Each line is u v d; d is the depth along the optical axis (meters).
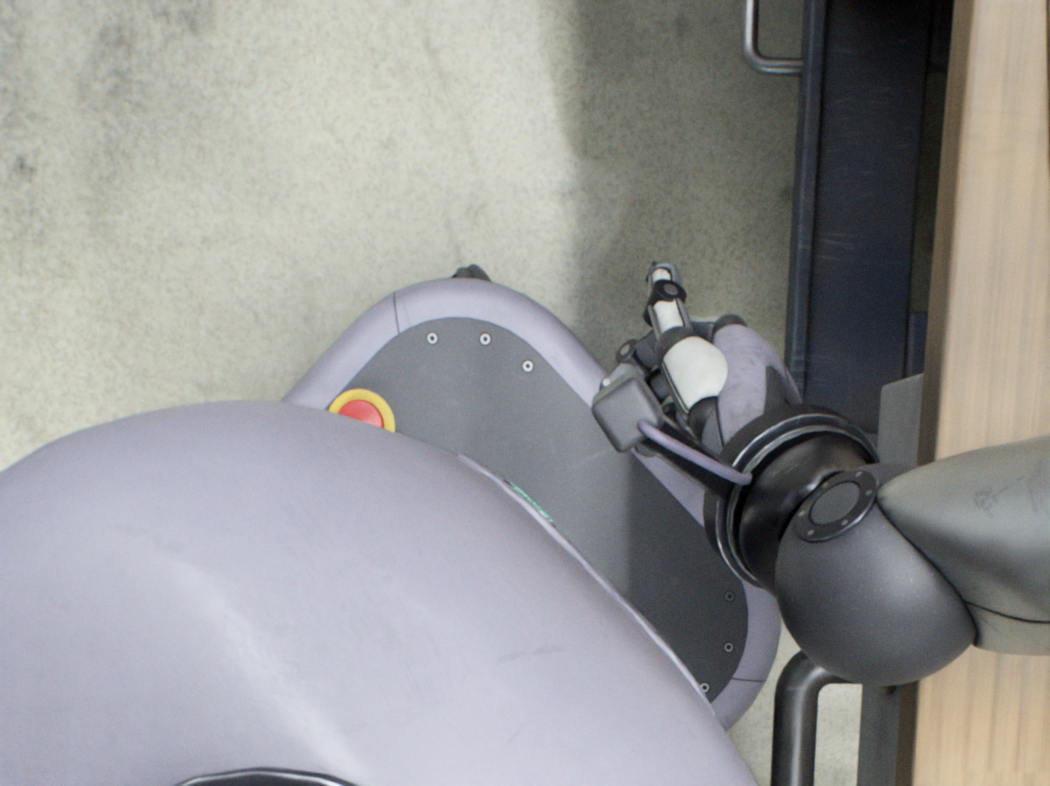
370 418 1.083
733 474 0.495
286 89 1.283
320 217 1.302
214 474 0.227
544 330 1.089
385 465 0.247
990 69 0.543
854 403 1.185
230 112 1.285
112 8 1.269
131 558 0.220
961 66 0.551
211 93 1.282
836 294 1.169
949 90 0.566
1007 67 0.543
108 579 0.219
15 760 0.222
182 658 0.221
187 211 1.298
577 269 1.316
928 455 0.577
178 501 0.223
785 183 1.309
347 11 1.274
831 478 0.482
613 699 0.250
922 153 1.309
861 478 0.472
